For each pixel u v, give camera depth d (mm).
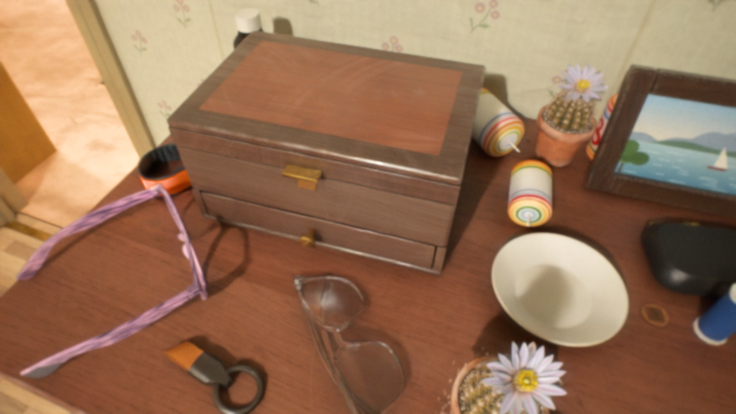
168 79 765
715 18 428
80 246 429
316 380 344
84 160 1851
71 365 351
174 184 466
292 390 338
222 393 337
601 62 494
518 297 384
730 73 455
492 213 459
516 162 511
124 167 1823
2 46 2494
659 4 437
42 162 1843
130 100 823
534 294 386
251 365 351
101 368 349
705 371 348
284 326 374
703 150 431
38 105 2113
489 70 548
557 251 407
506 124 480
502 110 494
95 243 432
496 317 380
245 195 406
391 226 377
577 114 456
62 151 1889
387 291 397
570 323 367
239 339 366
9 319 377
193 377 345
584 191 480
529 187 429
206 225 447
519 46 515
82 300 390
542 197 421
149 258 420
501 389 240
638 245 431
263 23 618
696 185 451
